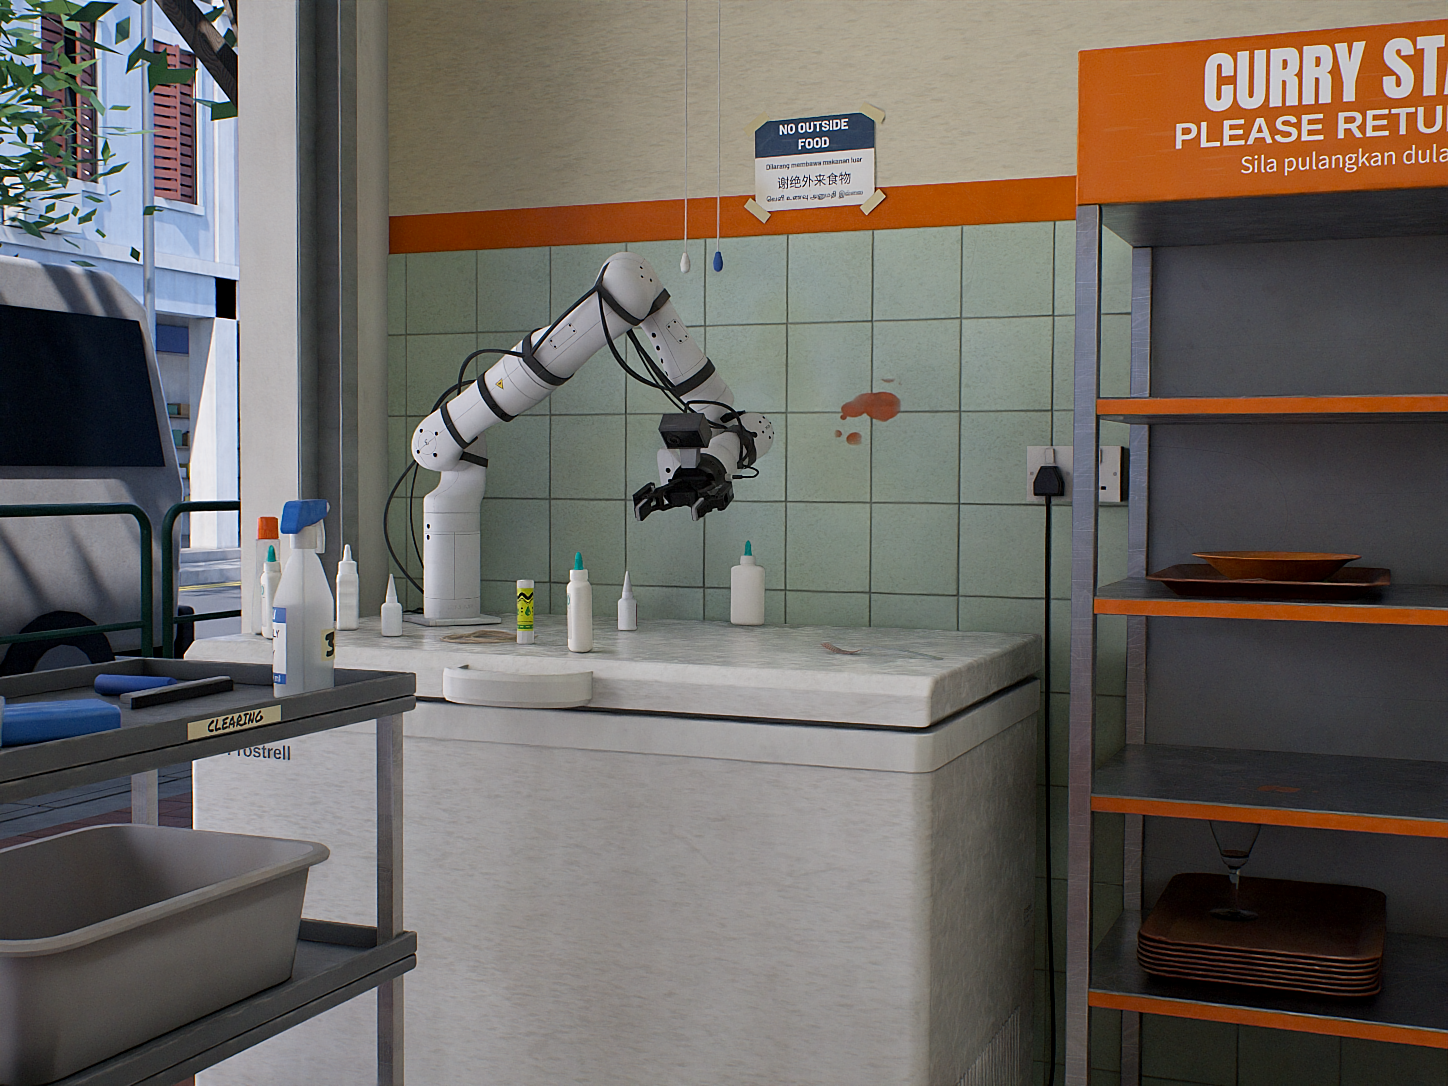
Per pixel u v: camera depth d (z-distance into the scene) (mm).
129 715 2048
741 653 2398
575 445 3084
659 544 3030
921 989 2140
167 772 6305
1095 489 2272
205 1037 1882
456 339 3168
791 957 2196
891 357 2859
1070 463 2724
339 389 3001
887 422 2866
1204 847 2691
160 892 2260
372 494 3188
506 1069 2359
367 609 3180
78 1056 1807
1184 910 2502
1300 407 2170
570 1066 2322
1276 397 2182
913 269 2839
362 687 2145
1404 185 2115
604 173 3049
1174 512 2690
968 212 2806
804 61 2902
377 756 2243
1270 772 2453
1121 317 2716
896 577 2869
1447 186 2105
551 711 2312
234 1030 1928
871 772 2147
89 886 2252
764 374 2944
